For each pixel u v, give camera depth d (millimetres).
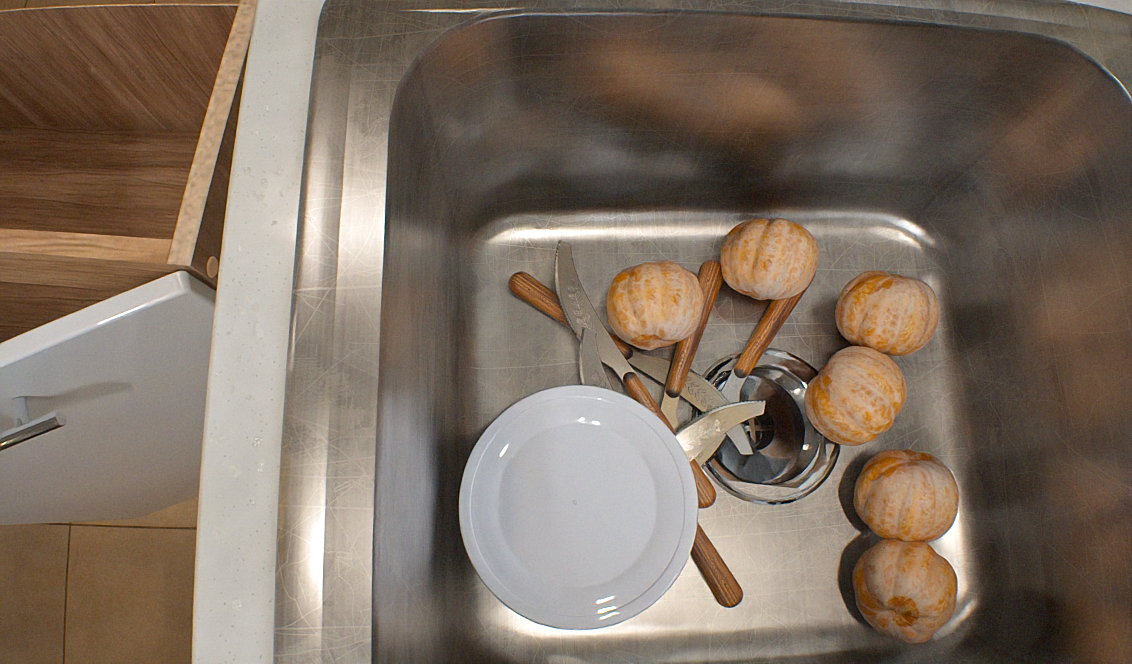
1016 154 381
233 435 250
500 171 434
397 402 277
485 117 370
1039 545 376
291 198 275
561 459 376
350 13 294
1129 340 313
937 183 446
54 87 1035
